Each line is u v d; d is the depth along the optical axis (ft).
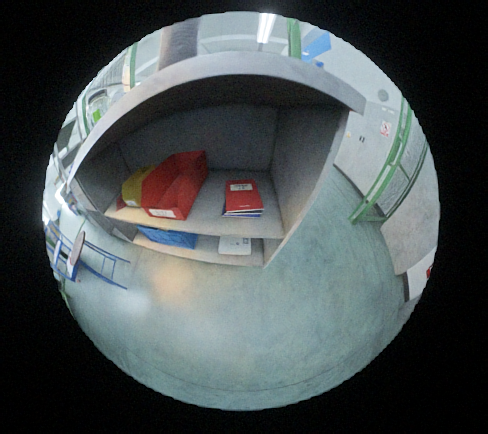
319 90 0.205
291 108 0.847
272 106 1.199
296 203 0.976
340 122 0.316
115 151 1.351
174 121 1.354
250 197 1.521
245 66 0.166
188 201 1.385
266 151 1.818
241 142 1.724
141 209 1.435
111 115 0.167
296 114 0.776
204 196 1.628
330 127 0.401
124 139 1.334
